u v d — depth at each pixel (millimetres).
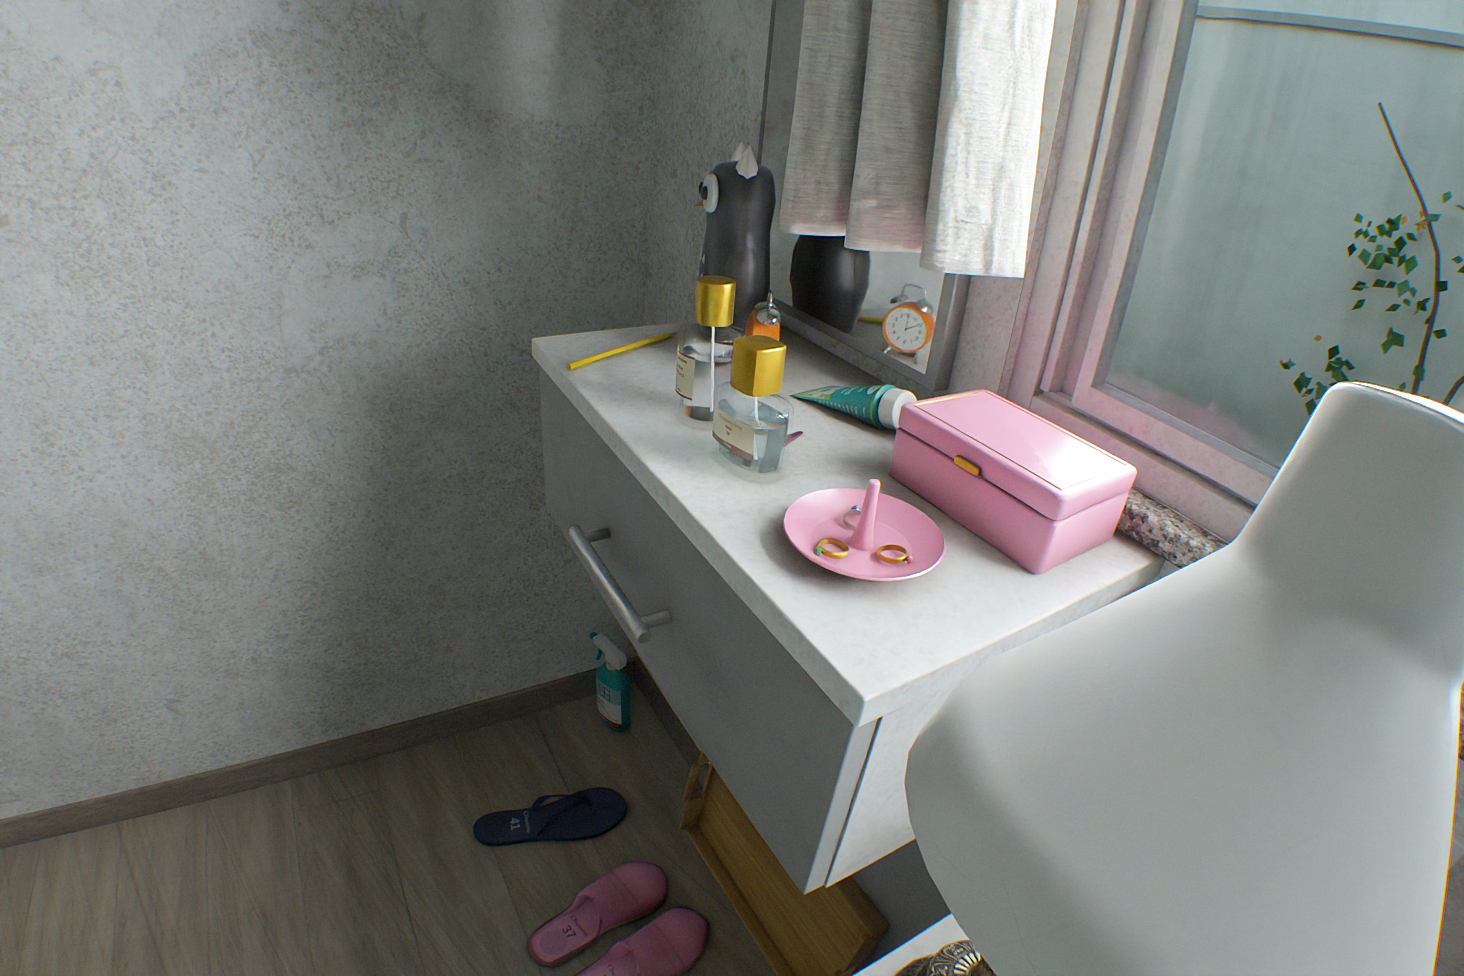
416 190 936
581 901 1124
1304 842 92
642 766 1431
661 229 1106
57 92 632
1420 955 87
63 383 784
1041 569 439
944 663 366
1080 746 120
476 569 1292
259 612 1098
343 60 801
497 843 1218
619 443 569
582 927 1092
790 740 426
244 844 1126
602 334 782
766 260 741
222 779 1187
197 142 753
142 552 945
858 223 472
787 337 824
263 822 1175
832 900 968
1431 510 96
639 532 585
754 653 445
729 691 490
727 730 507
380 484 1118
